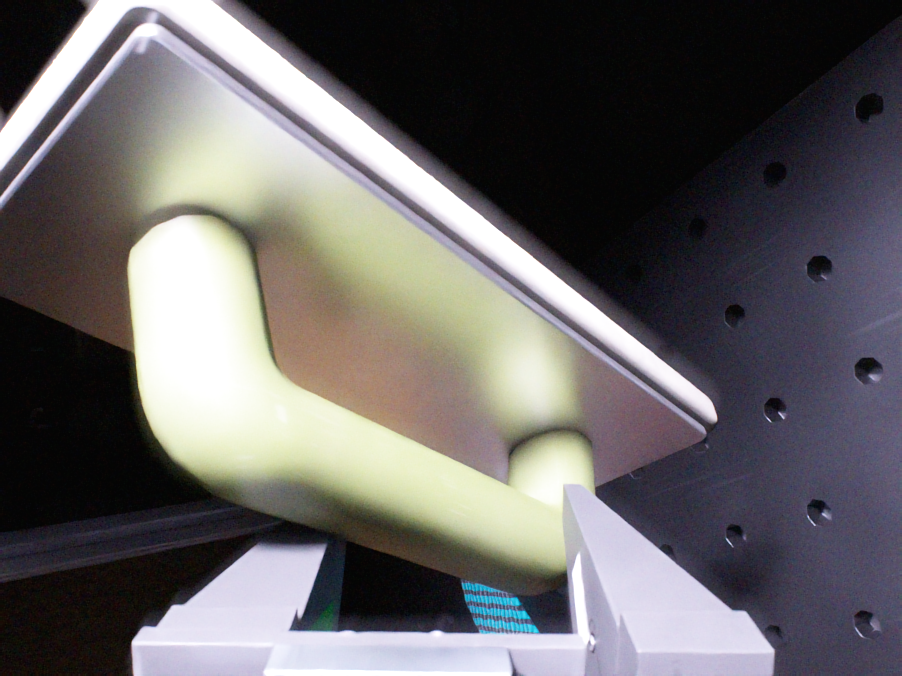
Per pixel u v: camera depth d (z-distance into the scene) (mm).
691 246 414
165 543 769
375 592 739
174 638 132
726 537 406
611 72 1509
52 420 1267
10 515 1257
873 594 343
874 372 349
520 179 1445
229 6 1162
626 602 159
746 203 385
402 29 1476
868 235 336
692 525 423
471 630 607
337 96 1639
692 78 1352
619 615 154
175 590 793
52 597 735
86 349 1310
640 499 454
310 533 189
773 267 375
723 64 1300
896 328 329
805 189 359
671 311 428
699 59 1339
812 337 360
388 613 719
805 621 371
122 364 1361
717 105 1314
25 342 1263
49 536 720
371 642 132
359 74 1702
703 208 407
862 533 345
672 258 425
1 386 1329
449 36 1537
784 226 369
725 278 398
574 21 1585
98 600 754
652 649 137
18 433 1313
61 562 716
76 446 1351
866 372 350
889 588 337
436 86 1425
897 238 326
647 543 186
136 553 775
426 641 132
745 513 395
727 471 403
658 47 1411
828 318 353
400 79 1493
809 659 370
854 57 337
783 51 1209
